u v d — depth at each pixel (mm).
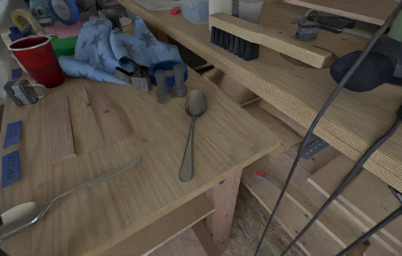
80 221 254
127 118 398
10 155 331
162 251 652
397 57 340
